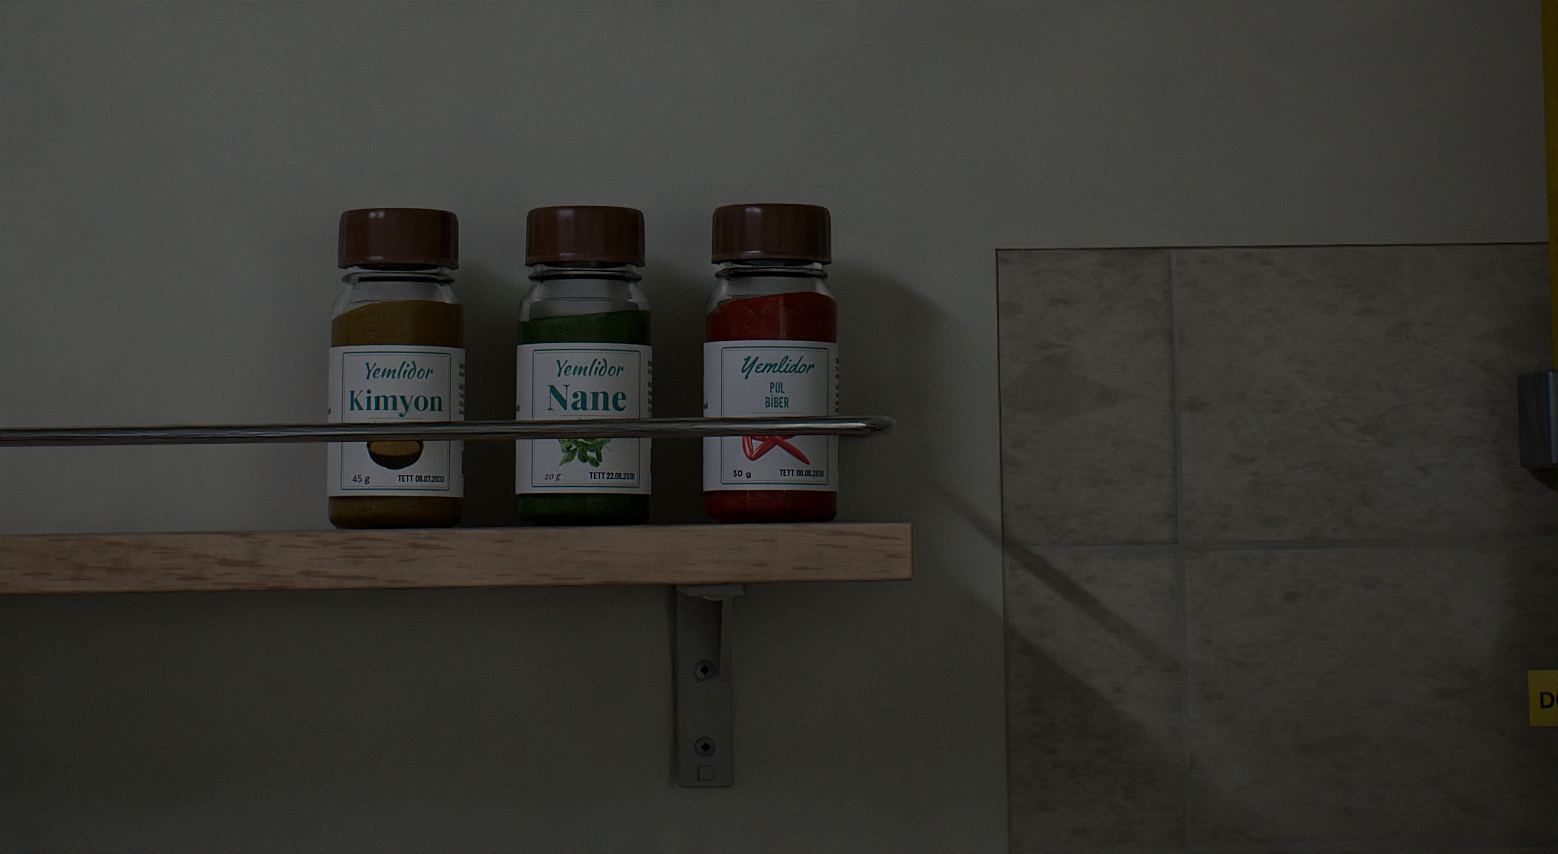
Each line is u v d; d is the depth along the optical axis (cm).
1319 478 147.5
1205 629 146.8
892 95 148.0
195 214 146.6
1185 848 146.2
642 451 141.3
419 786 145.1
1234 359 147.8
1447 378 148.0
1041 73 148.3
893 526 135.5
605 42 147.7
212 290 146.3
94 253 146.3
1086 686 146.5
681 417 146.7
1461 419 147.9
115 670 145.0
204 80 147.0
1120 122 148.3
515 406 146.4
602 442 140.3
